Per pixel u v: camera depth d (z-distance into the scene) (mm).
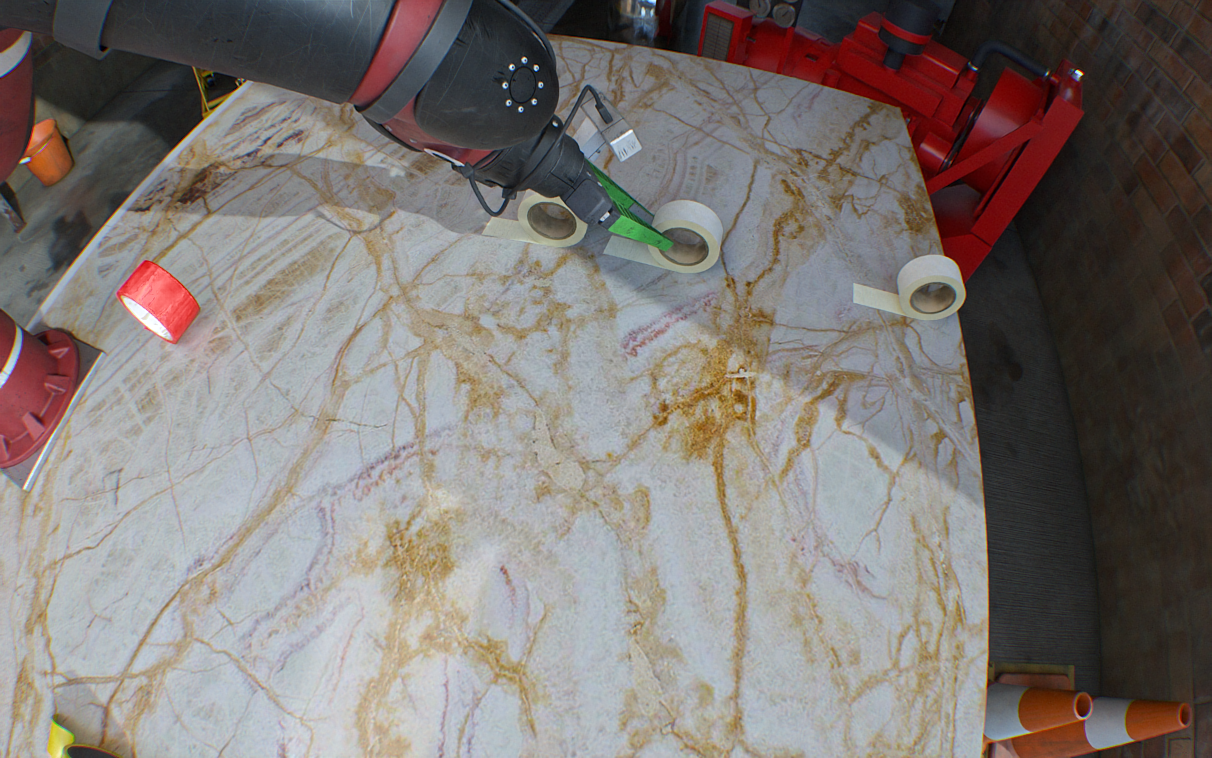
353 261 643
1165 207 1014
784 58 1523
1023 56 1123
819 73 1541
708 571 454
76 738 312
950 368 579
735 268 651
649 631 424
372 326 589
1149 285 1074
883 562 454
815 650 412
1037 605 1043
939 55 1302
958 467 508
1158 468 941
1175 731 609
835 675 399
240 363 557
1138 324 1107
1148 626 819
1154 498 931
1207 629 640
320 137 796
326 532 460
